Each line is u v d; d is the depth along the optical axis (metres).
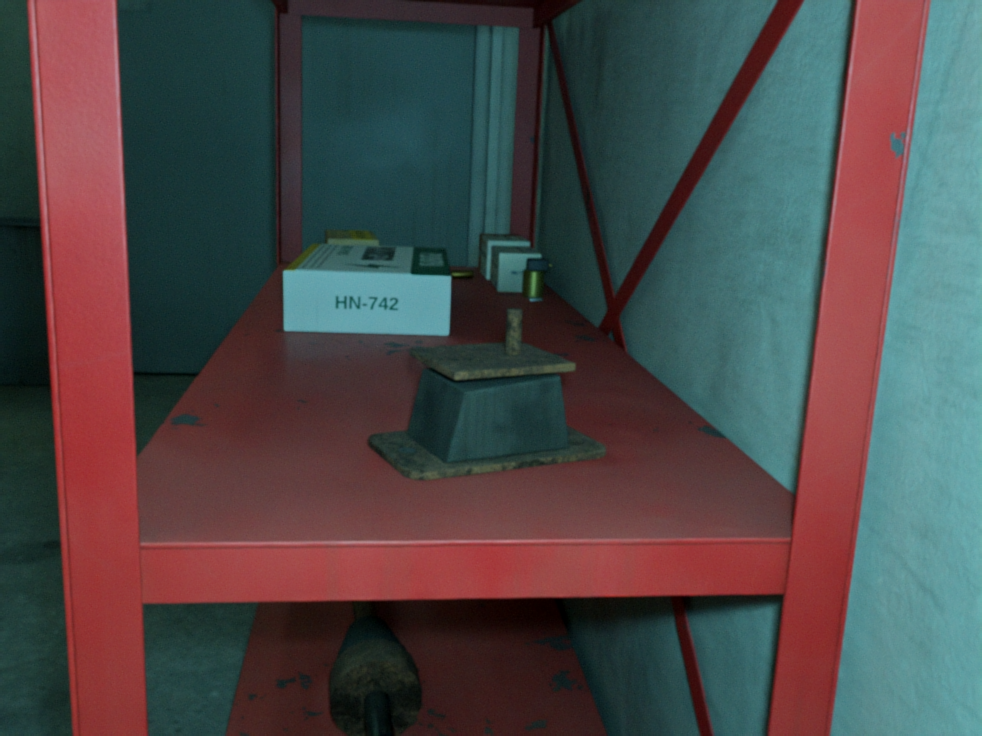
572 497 0.528
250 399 0.693
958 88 0.423
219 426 0.627
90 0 0.388
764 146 0.632
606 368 0.839
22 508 1.719
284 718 0.965
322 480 0.537
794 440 0.581
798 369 0.577
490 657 1.096
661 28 0.863
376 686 0.920
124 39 2.476
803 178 0.574
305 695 1.006
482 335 0.959
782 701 0.501
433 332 0.946
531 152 1.456
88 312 0.415
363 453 0.586
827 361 0.461
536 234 1.502
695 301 0.762
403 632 1.143
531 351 0.606
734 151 0.684
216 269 2.628
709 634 0.720
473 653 1.103
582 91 1.186
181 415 0.647
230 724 0.952
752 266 0.649
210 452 0.576
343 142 2.579
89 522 0.437
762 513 0.516
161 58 2.494
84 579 0.442
